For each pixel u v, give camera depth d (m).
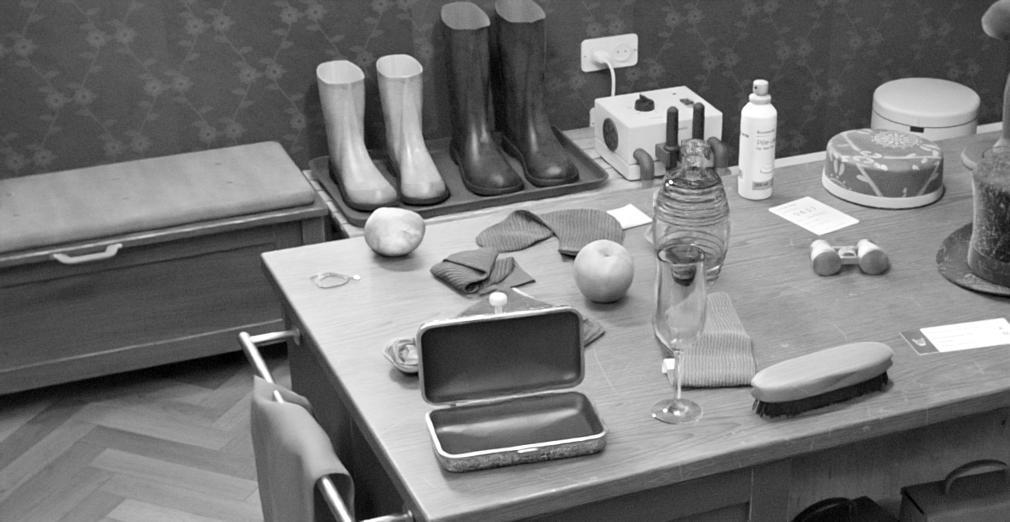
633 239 2.462
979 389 2.109
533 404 2.037
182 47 3.784
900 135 2.631
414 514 1.904
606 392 2.094
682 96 4.058
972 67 4.661
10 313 3.512
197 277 3.637
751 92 4.421
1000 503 2.386
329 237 4.076
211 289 3.663
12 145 3.738
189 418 3.688
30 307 3.522
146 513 3.383
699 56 4.310
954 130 4.241
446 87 4.078
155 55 3.768
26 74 3.678
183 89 3.829
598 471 1.945
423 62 4.025
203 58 3.814
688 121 3.944
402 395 2.084
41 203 3.541
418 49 4.004
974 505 2.378
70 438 3.616
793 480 2.523
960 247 2.438
